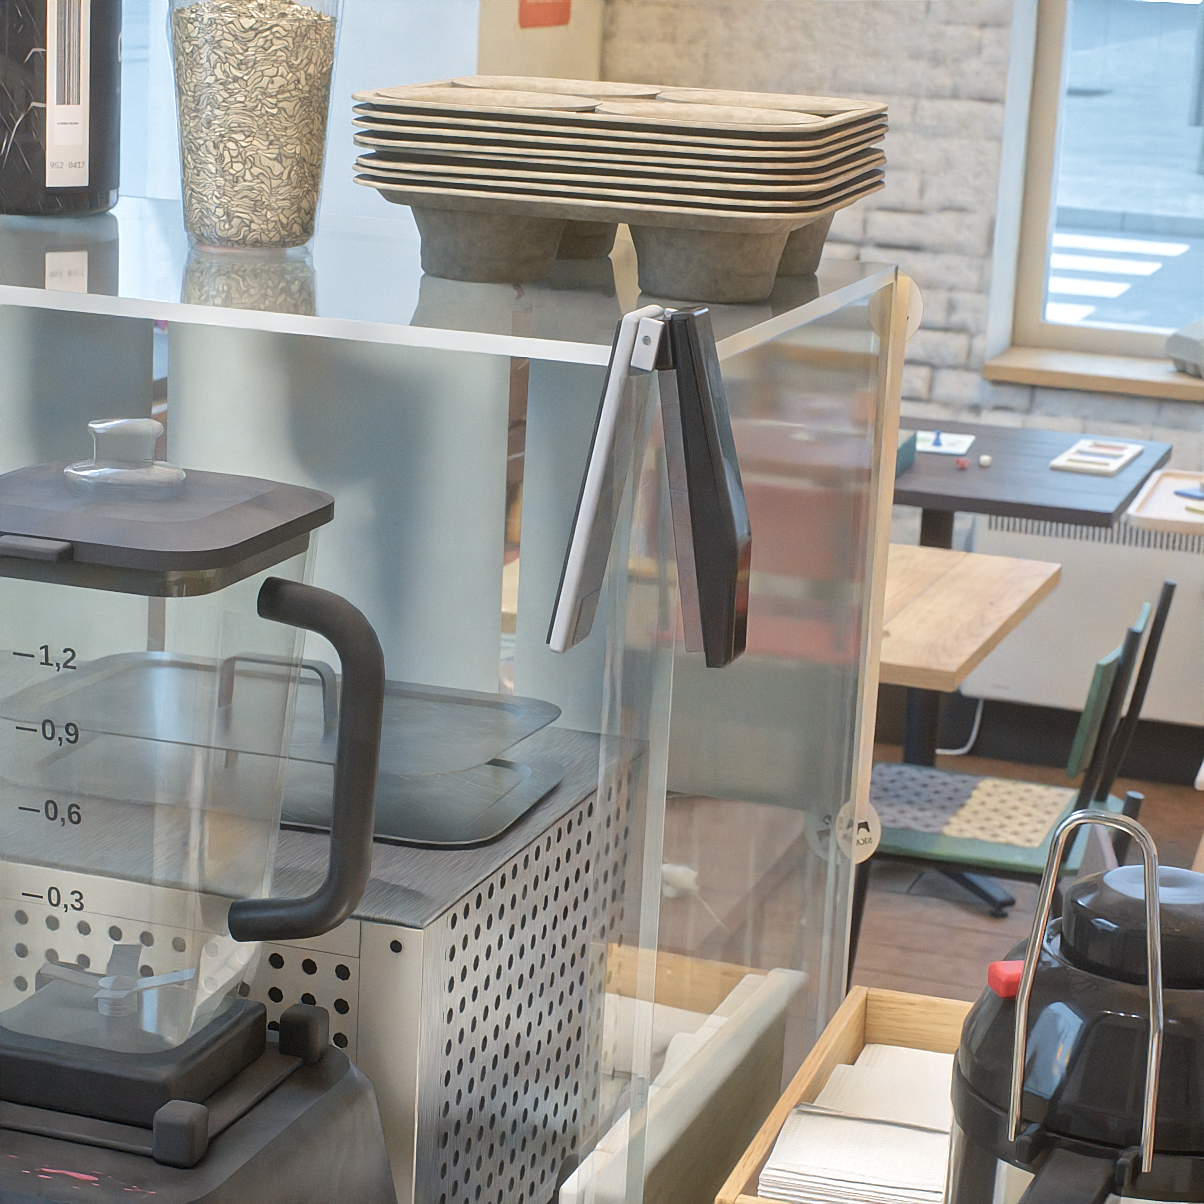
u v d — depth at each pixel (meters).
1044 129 6.126
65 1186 1.153
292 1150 1.214
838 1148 1.377
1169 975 1.019
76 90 1.581
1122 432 5.936
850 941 4.481
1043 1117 1.015
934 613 4.089
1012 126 5.964
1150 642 4.214
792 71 6.001
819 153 1.372
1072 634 5.958
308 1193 1.221
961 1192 1.054
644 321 1.187
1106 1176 0.996
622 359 1.193
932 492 4.927
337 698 1.573
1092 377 5.901
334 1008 1.369
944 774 4.372
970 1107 1.043
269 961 1.375
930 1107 1.454
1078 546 5.918
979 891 5.215
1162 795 5.950
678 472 1.206
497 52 5.562
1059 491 4.983
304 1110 1.235
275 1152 1.203
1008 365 5.953
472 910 1.404
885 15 5.924
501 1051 1.469
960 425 5.559
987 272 5.960
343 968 1.484
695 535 1.204
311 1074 1.272
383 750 1.476
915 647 3.899
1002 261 6.034
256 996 1.380
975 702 6.132
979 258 5.964
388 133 1.407
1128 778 6.055
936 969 4.920
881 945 5.019
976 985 4.857
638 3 6.081
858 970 4.898
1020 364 5.971
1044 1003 1.025
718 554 1.202
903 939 5.054
